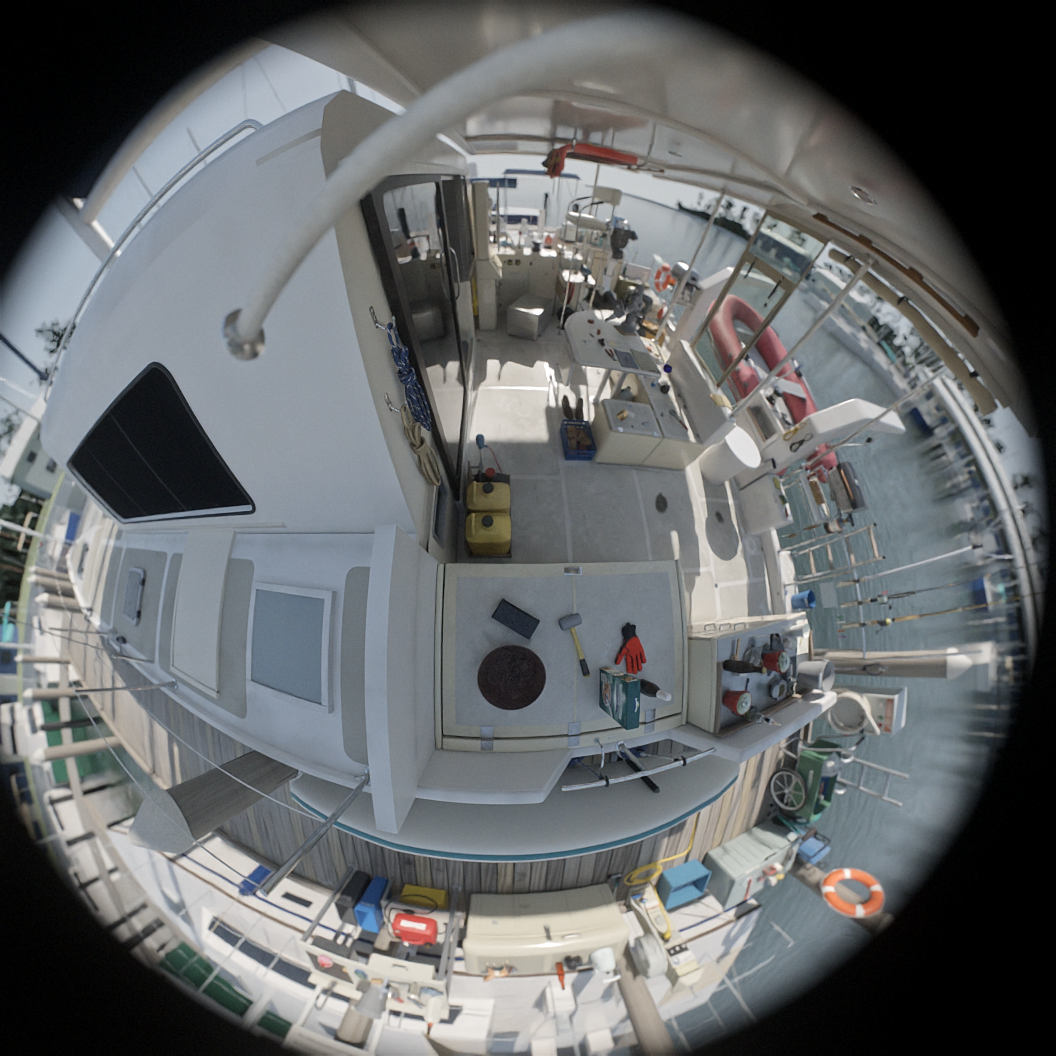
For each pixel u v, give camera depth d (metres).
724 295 1.070
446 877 1.041
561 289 2.291
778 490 1.593
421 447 0.856
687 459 1.957
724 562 1.856
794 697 0.709
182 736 1.241
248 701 0.749
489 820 0.849
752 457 1.629
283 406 0.546
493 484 1.616
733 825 0.981
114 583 0.891
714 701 0.815
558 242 2.673
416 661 0.862
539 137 0.542
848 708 0.738
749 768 1.196
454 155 0.712
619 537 1.952
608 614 1.152
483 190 1.178
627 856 1.051
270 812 1.127
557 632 1.135
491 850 0.656
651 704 0.998
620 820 0.741
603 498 2.057
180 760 1.116
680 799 0.758
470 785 0.702
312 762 0.687
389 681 0.616
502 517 1.553
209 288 0.239
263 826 1.041
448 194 0.980
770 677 0.803
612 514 2.013
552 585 1.203
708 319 1.336
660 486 2.092
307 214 0.083
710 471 2.023
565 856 0.622
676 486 2.093
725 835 0.952
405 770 0.608
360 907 0.627
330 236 0.253
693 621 1.717
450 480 1.612
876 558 0.704
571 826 0.765
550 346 2.717
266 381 0.478
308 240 0.106
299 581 0.932
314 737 0.727
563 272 2.183
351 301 0.382
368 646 0.628
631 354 1.675
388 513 0.909
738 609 1.716
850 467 0.862
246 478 0.736
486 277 2.121
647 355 1.688
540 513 2.023
